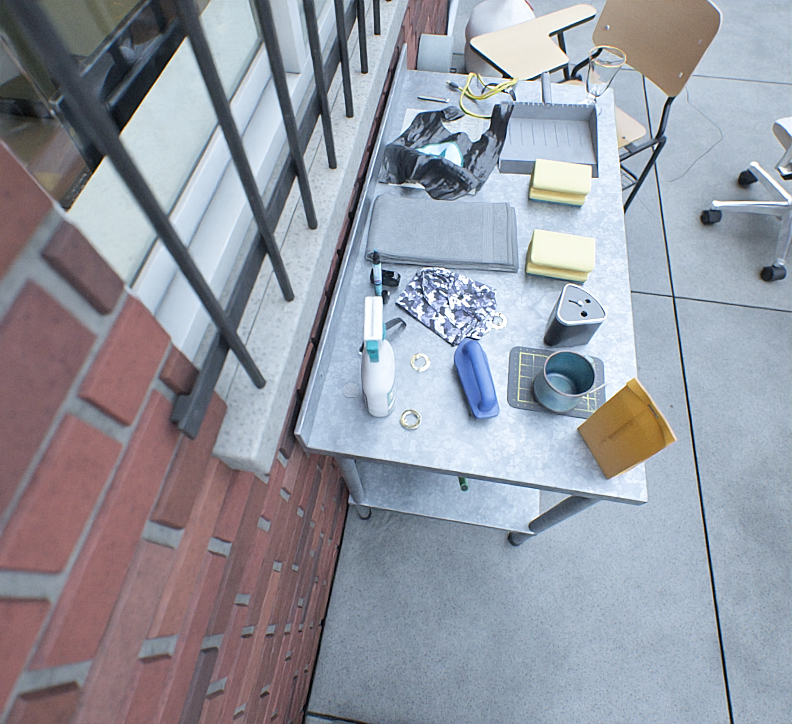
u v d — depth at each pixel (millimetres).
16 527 273
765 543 1542
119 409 348
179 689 513
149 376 379
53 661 315
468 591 1478
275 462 738
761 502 1604
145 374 374
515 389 873
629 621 1438
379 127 1198
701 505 1611
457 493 1364
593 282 993
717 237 2166
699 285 2037
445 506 1346
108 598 366
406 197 1112
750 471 1654
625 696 1349
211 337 583
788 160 1795
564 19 1792
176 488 445
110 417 348
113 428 355
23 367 262
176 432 433
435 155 1089
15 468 265
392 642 1413
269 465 565
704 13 1576
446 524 1573
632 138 1827
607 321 947
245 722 782
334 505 1345
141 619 420
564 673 1375
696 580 1491
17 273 257
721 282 2045
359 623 1437
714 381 1820
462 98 1291
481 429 839
